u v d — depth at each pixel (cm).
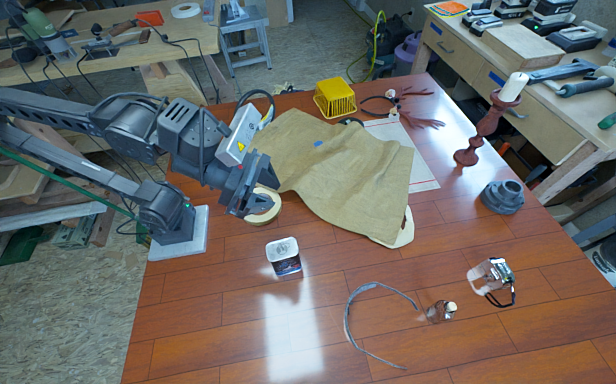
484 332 54.4
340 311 58.7
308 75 257.3
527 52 98.9
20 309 137.7
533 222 68.4
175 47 118.8
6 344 127.8
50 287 143.8
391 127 94.2
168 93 137.3
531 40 104.1
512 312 56.2
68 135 171.1
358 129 89.5
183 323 59.4
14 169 120.2
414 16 239.2
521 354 51.7
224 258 68.2
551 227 67.2
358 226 68.4
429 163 82.9
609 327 53.4
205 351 55.7
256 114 33.9
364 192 74.2
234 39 318.3
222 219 75.5
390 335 55.2
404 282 61.5
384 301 59.3
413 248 66.4
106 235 159.7
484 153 83.9
